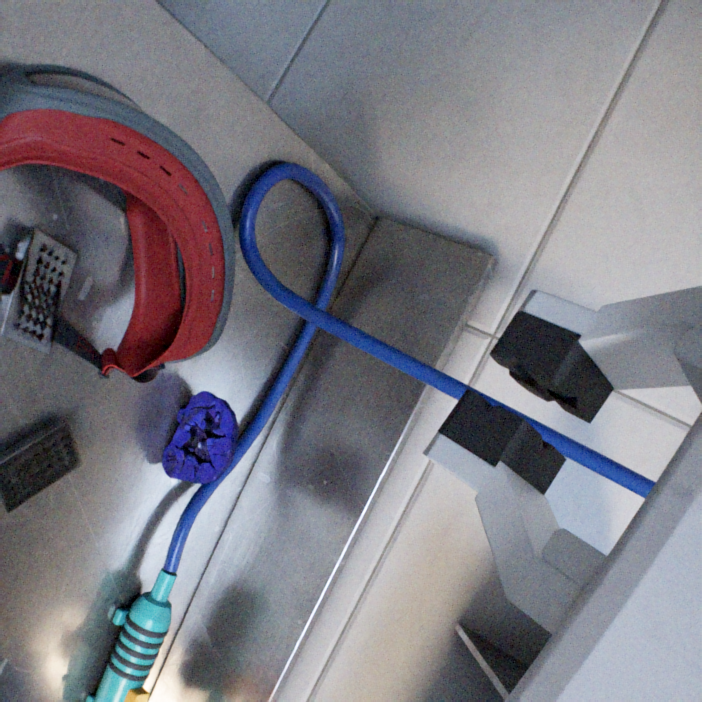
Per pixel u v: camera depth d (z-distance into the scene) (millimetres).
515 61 475
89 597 439
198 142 339
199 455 431
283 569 503
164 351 329
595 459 348
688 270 415
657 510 88
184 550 501
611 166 440
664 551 85
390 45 523
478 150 482
